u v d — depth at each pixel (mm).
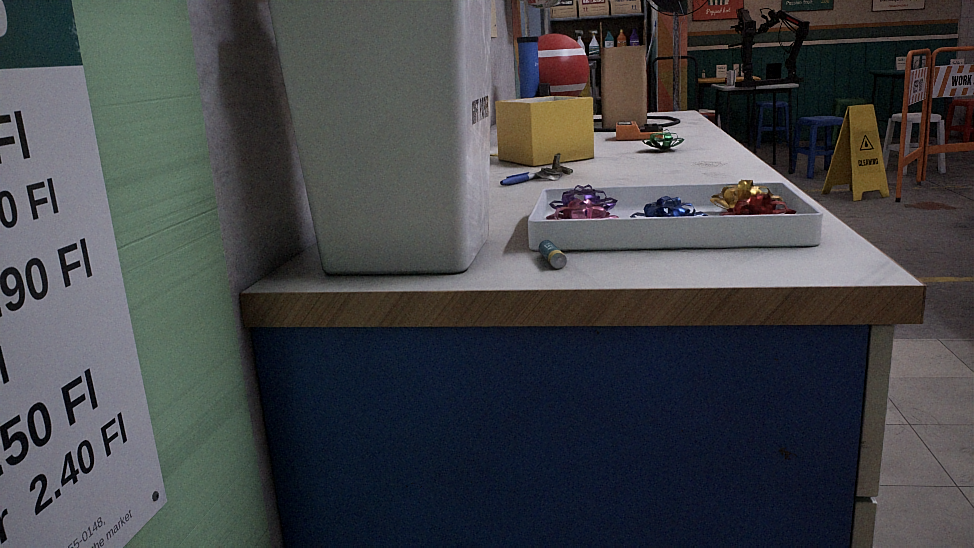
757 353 600
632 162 1226
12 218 387
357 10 593
